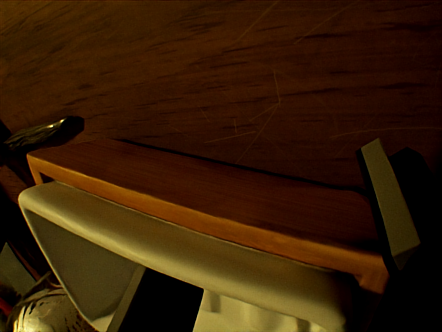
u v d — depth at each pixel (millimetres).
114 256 148
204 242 89
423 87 76
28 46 154
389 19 73
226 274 77
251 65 101
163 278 97
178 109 125
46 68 154
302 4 84
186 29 107
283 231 78
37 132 172
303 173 110
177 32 109
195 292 104
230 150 121
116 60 129
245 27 96
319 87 93
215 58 107
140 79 127
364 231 76
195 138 127
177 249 87
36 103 173
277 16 90
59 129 162
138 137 143
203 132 124
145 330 82
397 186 57
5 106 196
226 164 126
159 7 108
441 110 76
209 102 116
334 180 105
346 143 97
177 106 124
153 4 108
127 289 92
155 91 126
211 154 127
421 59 73
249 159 119
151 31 114
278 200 94
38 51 152
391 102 83
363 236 74
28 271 366
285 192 99
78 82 147
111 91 138
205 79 112
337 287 70
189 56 111
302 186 103
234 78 107
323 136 100
